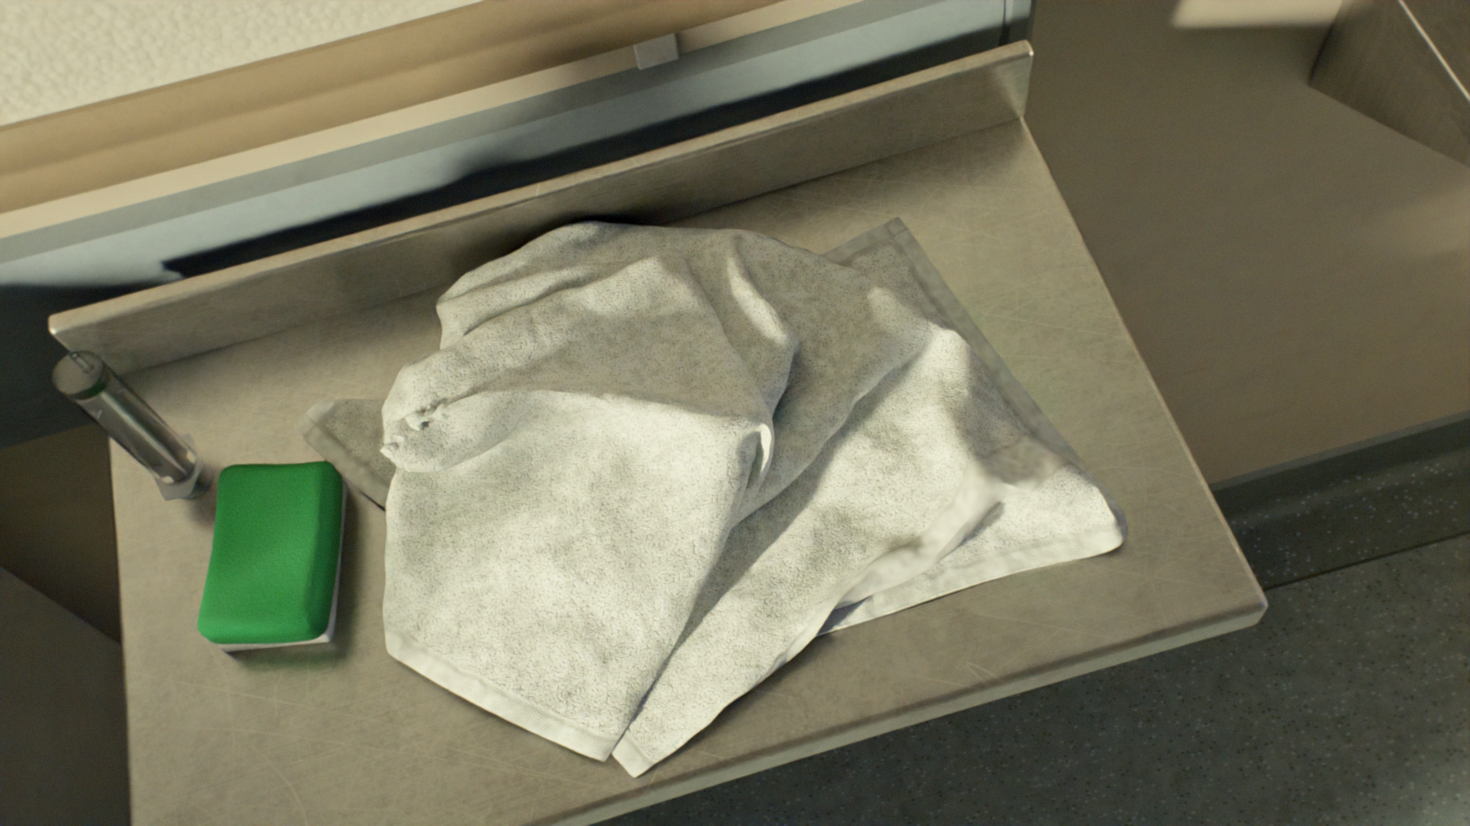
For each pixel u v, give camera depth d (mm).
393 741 635
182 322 716
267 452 711
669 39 725
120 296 756
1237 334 1204
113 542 1002
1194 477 653
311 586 643
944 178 746
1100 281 707
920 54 757
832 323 698
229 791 632
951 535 628
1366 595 1534
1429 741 1460
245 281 702
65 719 869
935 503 644
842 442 669
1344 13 853
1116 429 668
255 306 720
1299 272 1138
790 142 722
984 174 745
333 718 643
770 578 637
